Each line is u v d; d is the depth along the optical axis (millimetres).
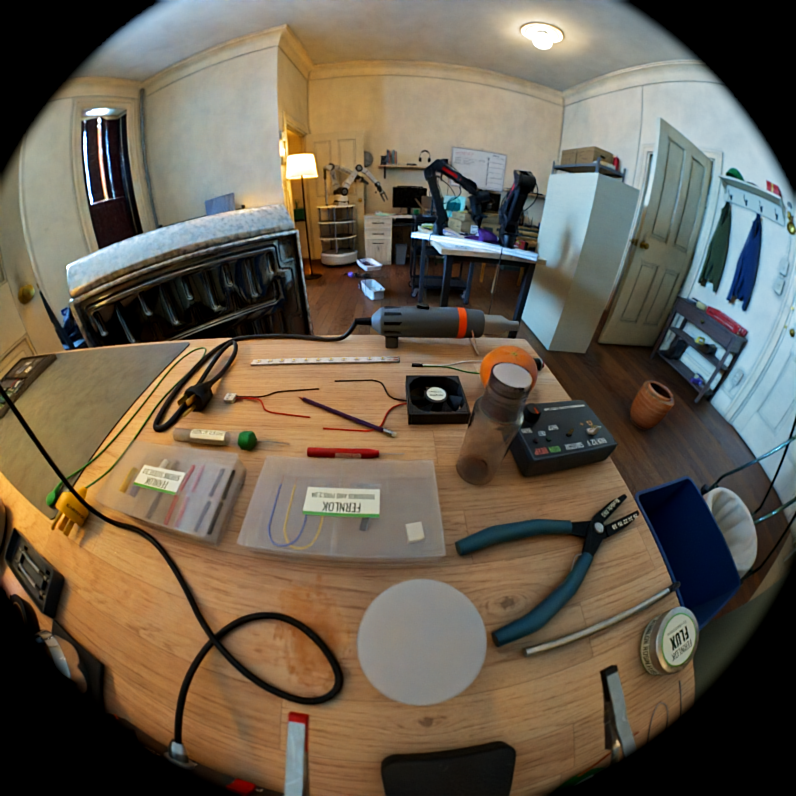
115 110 1142
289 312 925
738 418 1071
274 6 846
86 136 1008
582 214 1317
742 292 941
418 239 4164
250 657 93
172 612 101
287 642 104
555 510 172
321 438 229
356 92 2668
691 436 1122
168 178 2246
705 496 423
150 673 61
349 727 68
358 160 3207
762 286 750
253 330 853
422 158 3342
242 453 211
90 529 123
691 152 864
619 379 1608
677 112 893
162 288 580
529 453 186
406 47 1919
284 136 2252
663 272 1569
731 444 1003
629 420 1274
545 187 3493
